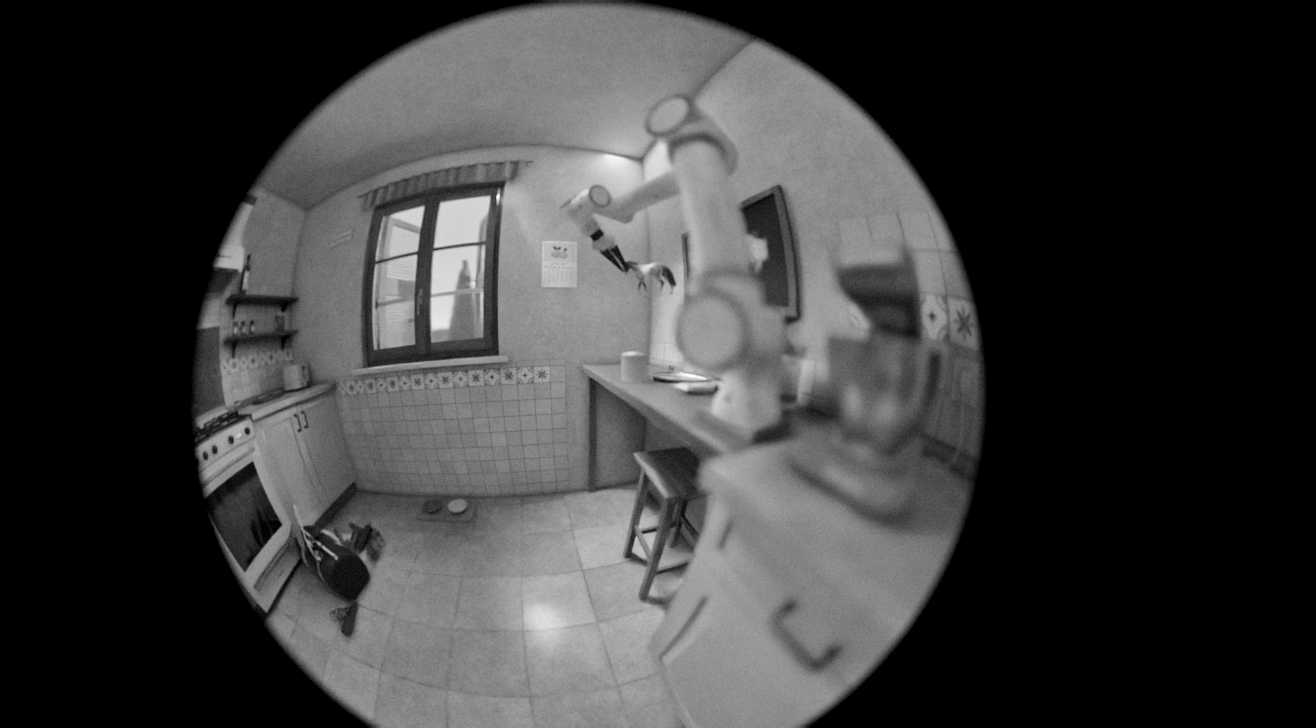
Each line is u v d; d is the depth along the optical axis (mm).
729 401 402
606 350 1456
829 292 379
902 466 102
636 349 1496
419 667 311
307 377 904
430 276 1129
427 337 1214
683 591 356
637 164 1172
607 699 332
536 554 1049
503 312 1272
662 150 915
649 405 575
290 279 692
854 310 312
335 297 935
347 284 946
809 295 447
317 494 764
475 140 829
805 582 107
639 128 832
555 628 641
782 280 520
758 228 546
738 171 523
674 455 876
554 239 1227
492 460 1454
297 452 664
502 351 1323
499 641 545
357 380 1115
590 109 686
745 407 363
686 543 1084
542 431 1480
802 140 211
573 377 1451
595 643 576
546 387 1422
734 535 266
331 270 867
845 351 163
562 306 1337
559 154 1059
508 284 1239
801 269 449
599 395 1513
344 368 1073
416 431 1294
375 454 1247
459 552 982
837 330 380
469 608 670
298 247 656
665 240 1155
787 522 153
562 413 1482
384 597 558
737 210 237
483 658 452
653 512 1376
